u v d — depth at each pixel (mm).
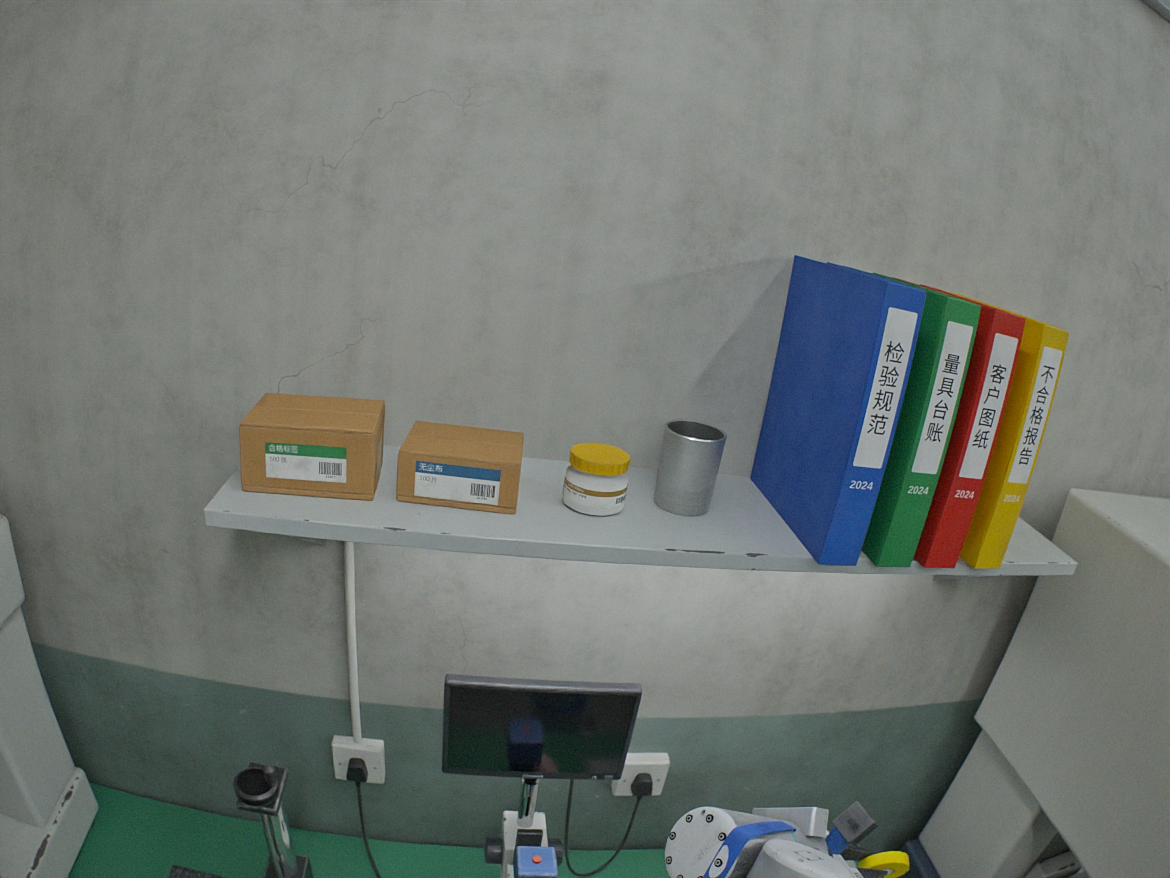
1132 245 900
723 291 879
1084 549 939
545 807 1180
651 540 754
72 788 924
